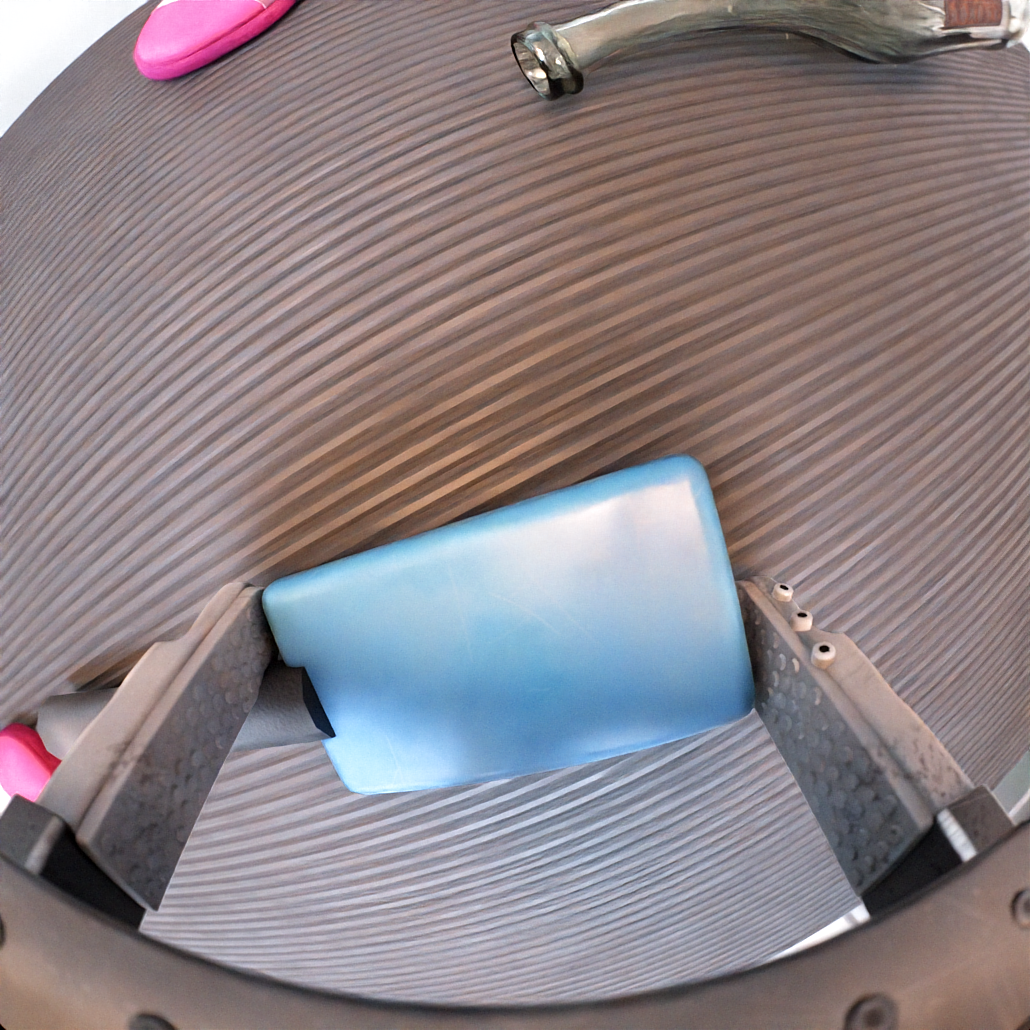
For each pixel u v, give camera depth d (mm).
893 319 116
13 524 119
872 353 117
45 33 78
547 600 85
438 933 129
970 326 116
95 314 115
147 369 116
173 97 109
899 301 116
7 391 116
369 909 128
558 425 118
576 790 125
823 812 60
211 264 114
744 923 131
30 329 114
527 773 91
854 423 118
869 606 122
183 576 120
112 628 121
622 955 131
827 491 120
